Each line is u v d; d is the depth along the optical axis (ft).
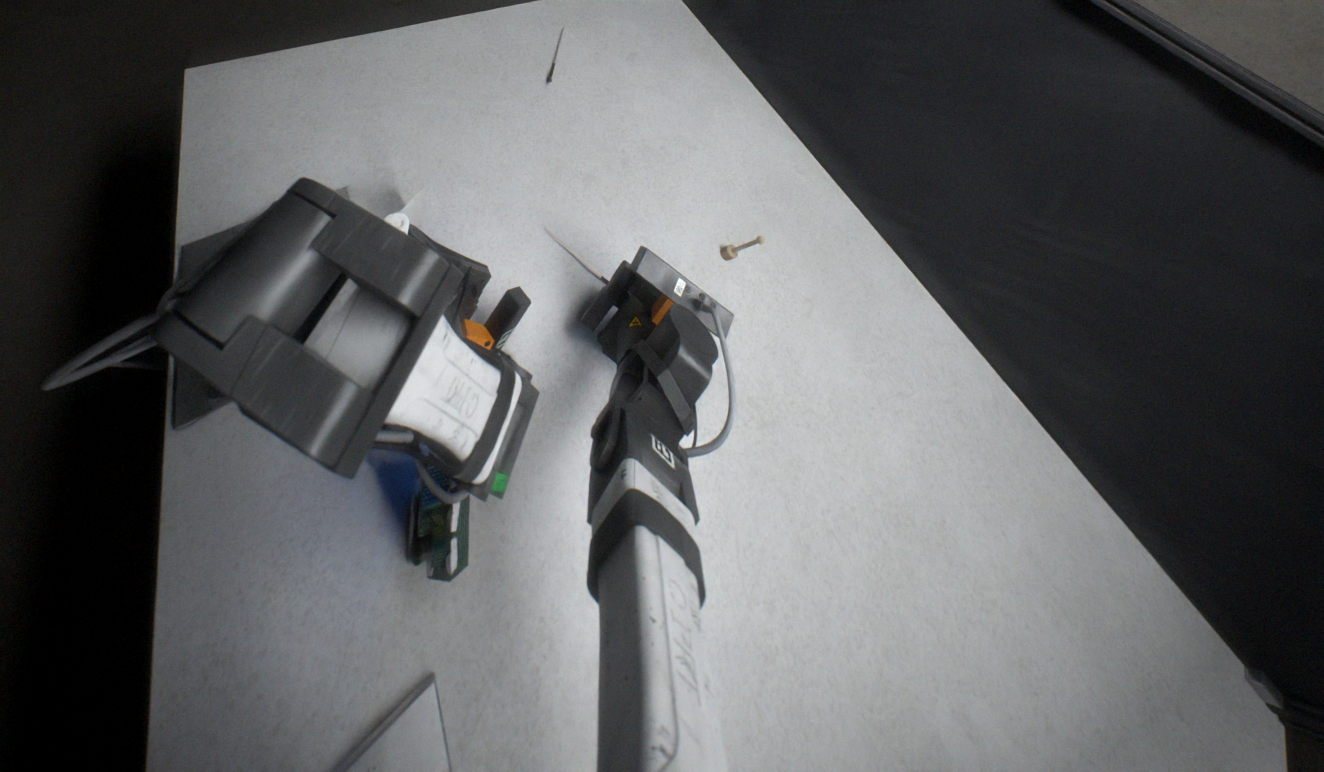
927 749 1.359
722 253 2.275
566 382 1.737
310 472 1.393
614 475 1.029
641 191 2.419
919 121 2.397
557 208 2.217
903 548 1.677
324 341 0.774
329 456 0.605
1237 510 1.676
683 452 1.201
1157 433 1.835
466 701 1.192
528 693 1.228
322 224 0.803
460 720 1.170
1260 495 1.623
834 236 2.573
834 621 1.492
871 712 1.378
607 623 0.797
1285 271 1.503
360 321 0.788
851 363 2.099
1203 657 1.706
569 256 2.072
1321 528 1.524
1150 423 1.848
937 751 1.361
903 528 1.720
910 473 1.855
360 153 2.129
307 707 1.122
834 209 2.711
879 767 1.310
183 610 1.167
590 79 2.884
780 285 2.270
